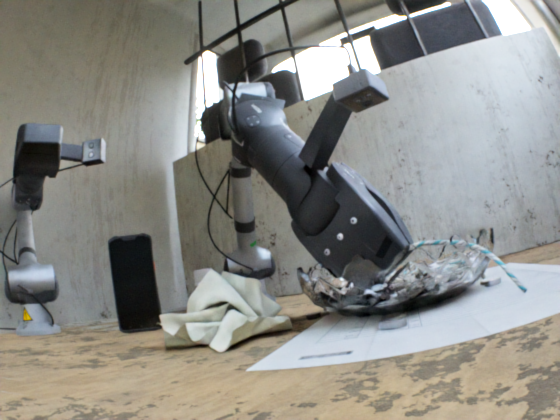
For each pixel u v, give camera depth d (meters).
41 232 0.838
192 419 0.127
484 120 0.755
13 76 0.753
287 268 1.042
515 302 0.218
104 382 0.191
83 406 0.138
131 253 0.518
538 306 0.181
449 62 0.801
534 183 0.684
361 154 0.935
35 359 0.261
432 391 0.115
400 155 0.877
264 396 0.152
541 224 0.671
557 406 0.064
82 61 0.987
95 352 0.316
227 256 0.806
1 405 0.114
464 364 0.133
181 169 1.311
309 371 0.185
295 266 1.028
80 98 0.996
